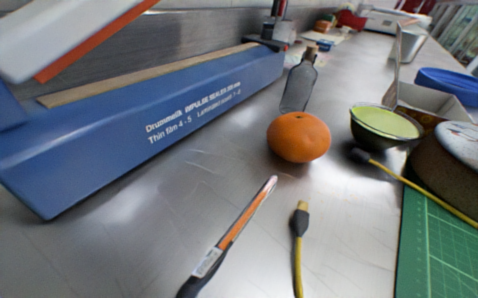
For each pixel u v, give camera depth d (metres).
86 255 0.134
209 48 0.449
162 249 0.143
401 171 0.243
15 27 0.108
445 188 0.203
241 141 0.249
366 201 0.200
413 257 0.158
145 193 0.176
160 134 0.194
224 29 0.462
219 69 0.250
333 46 0.774
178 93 0.197
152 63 0.346
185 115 0.216
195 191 0.184
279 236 0.161
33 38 0.112
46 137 0.125
